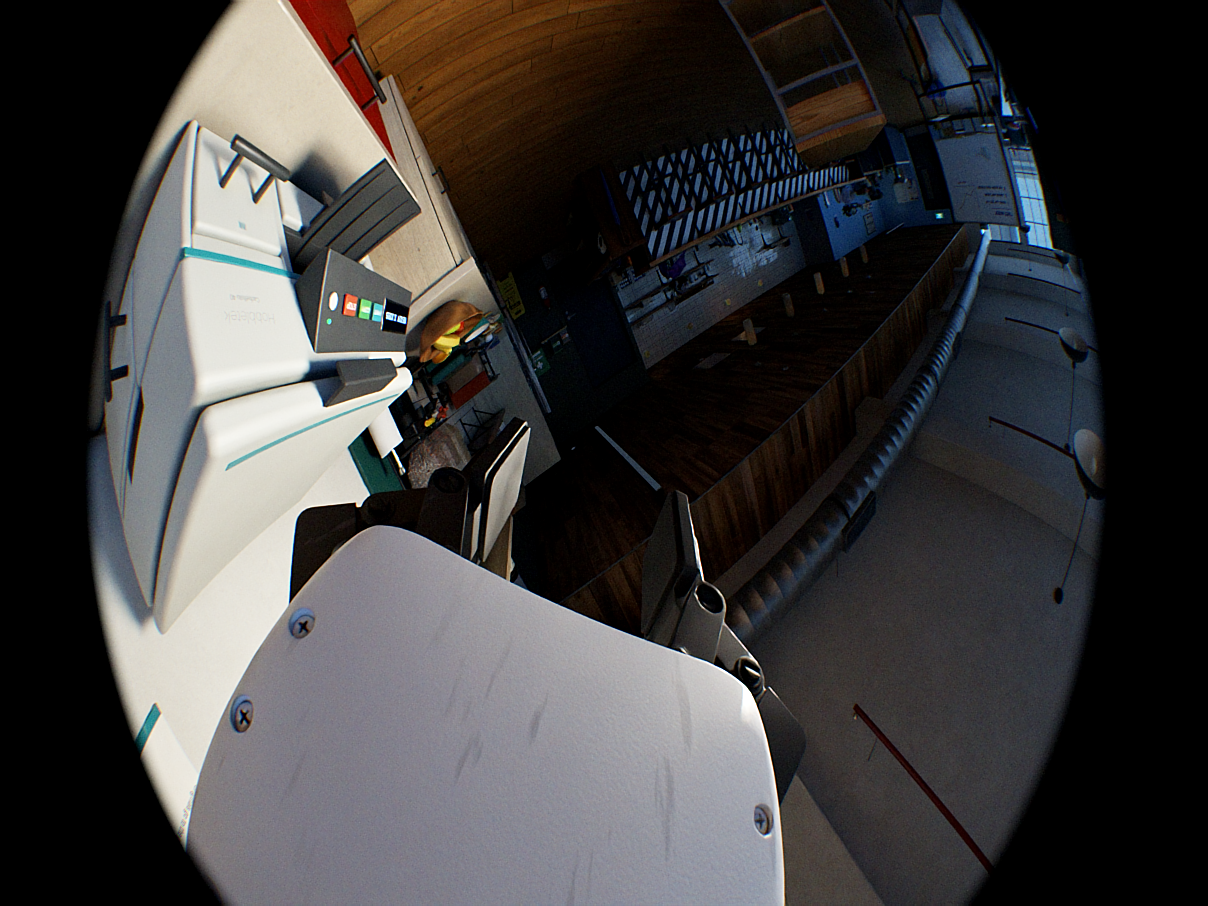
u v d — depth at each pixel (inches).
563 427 223.35
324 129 8.02
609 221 117.69
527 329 204.67
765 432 102.23
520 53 38.99
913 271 124.92
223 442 4.16
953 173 53.25
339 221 11.06
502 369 122.98
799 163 148.33
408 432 43.77
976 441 51.50
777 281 276.44
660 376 227.30
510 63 40.35
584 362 220.72
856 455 104.02
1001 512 38.19
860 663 54.36
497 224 112.66
